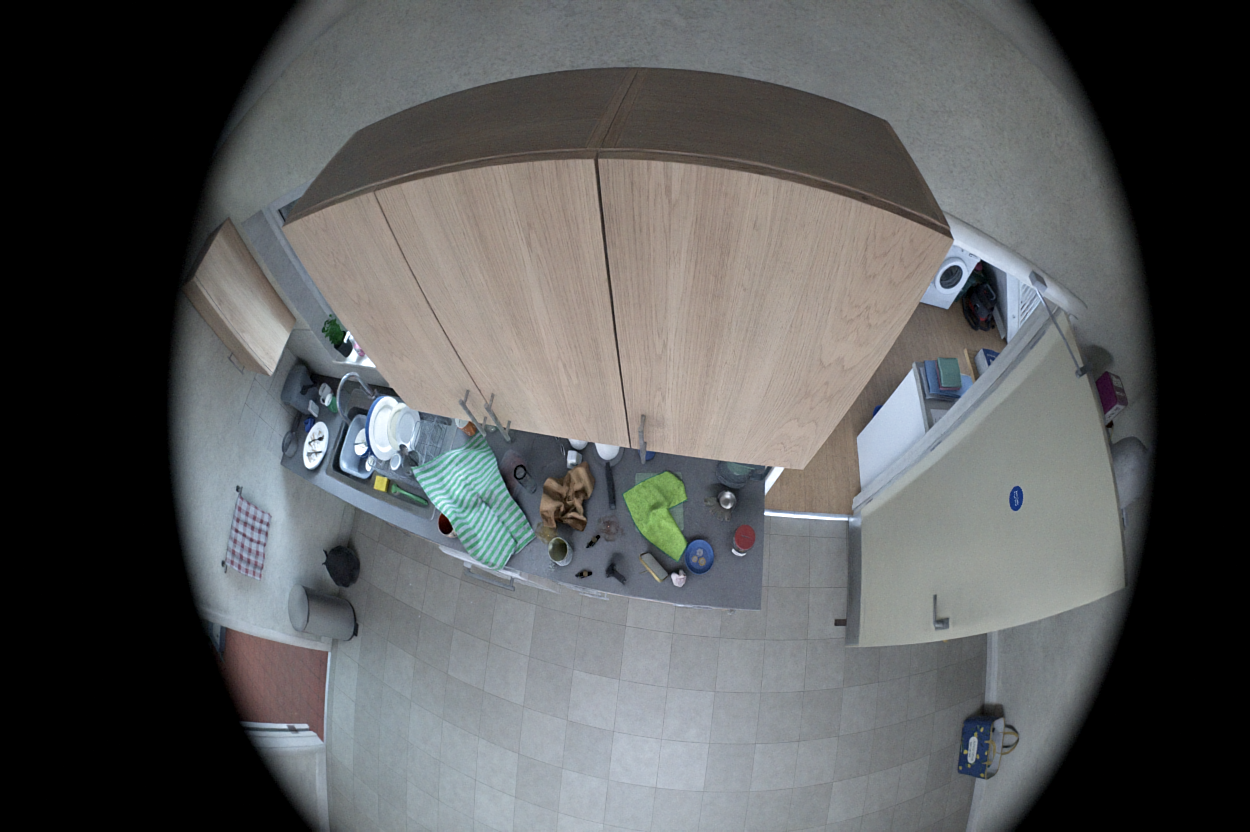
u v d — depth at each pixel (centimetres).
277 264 100.6
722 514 143.4
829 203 39.0
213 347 83.8
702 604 133.8
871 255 43.2
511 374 79.7
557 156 39.7
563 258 52.1
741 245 46.7
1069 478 60.0
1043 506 70.7
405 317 66.5
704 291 54.3
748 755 173.5
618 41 50.5
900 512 170.5
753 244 46.2
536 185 42.3
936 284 297.7
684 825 153.0
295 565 153.7
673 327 61.6
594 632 207.3
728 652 202.9
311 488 178.3
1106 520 40.9
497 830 141.0
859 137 45.9
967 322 324.0
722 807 158.2
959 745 152.3
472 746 166.9
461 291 59.3
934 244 38.5
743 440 89.8
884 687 184.7
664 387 76.1
